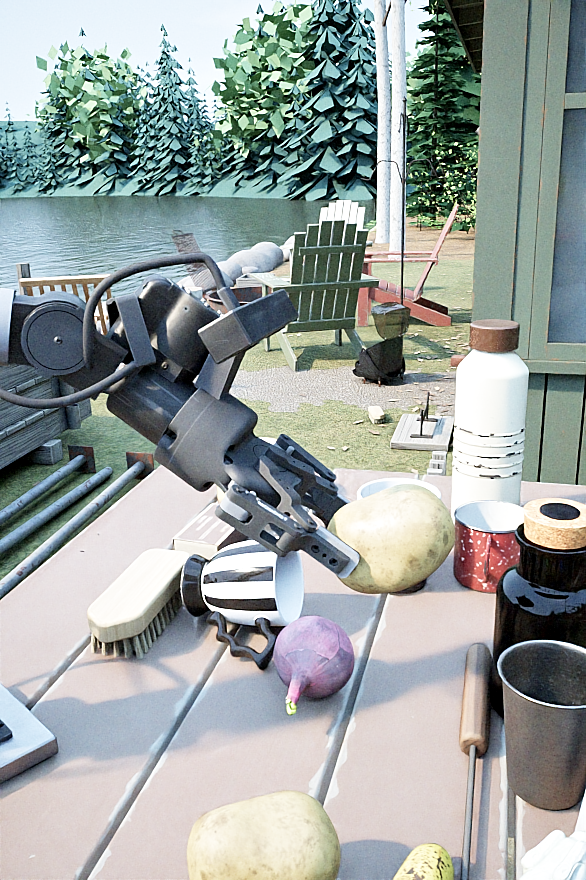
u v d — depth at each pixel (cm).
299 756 65.3
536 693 62.6
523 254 198.6
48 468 347.4
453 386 459.2
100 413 426.9
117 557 100.8
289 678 69.7
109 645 81.0
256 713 70.7
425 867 50.3
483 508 95.0
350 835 57.4
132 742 67.6
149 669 77.7
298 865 48.0
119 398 58.7
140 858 55.8
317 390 459.1
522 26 182.4
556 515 63.2
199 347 58.3
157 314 57.7
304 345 580.5
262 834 48.9
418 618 85.2
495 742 66.3
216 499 119.6
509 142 190.9
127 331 56.4
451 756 64.9
